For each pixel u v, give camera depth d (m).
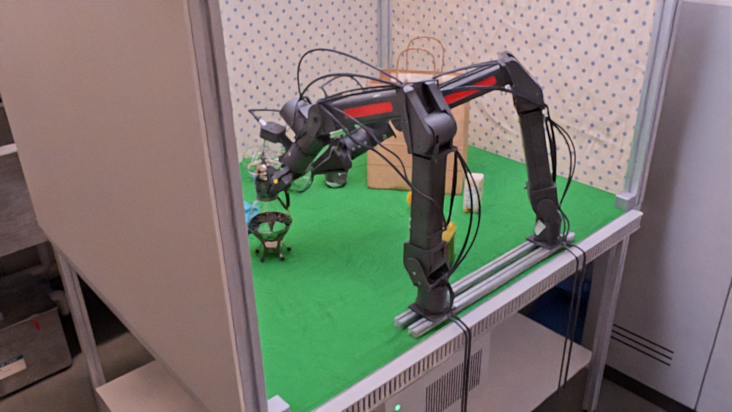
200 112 0.736
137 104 0.869
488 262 1.464
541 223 1.467
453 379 1.711
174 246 0.937
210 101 0.740
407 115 1.074
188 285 0.945
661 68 1.534
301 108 1.291
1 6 1.245
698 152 1.705
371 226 1.629
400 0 2.160
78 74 1.020
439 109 1.134
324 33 2.087
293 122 1.296
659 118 1.753
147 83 0.819
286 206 1.429
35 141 1.391
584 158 1.816
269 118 2.050
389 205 1.735
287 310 1.310
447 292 1.245
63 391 2.209
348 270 1.443
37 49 1.151
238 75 1.921
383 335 1.231
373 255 1.500
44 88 1.199
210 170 0.771
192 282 0.928
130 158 0.960
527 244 1.501
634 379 2.133
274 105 2.047
